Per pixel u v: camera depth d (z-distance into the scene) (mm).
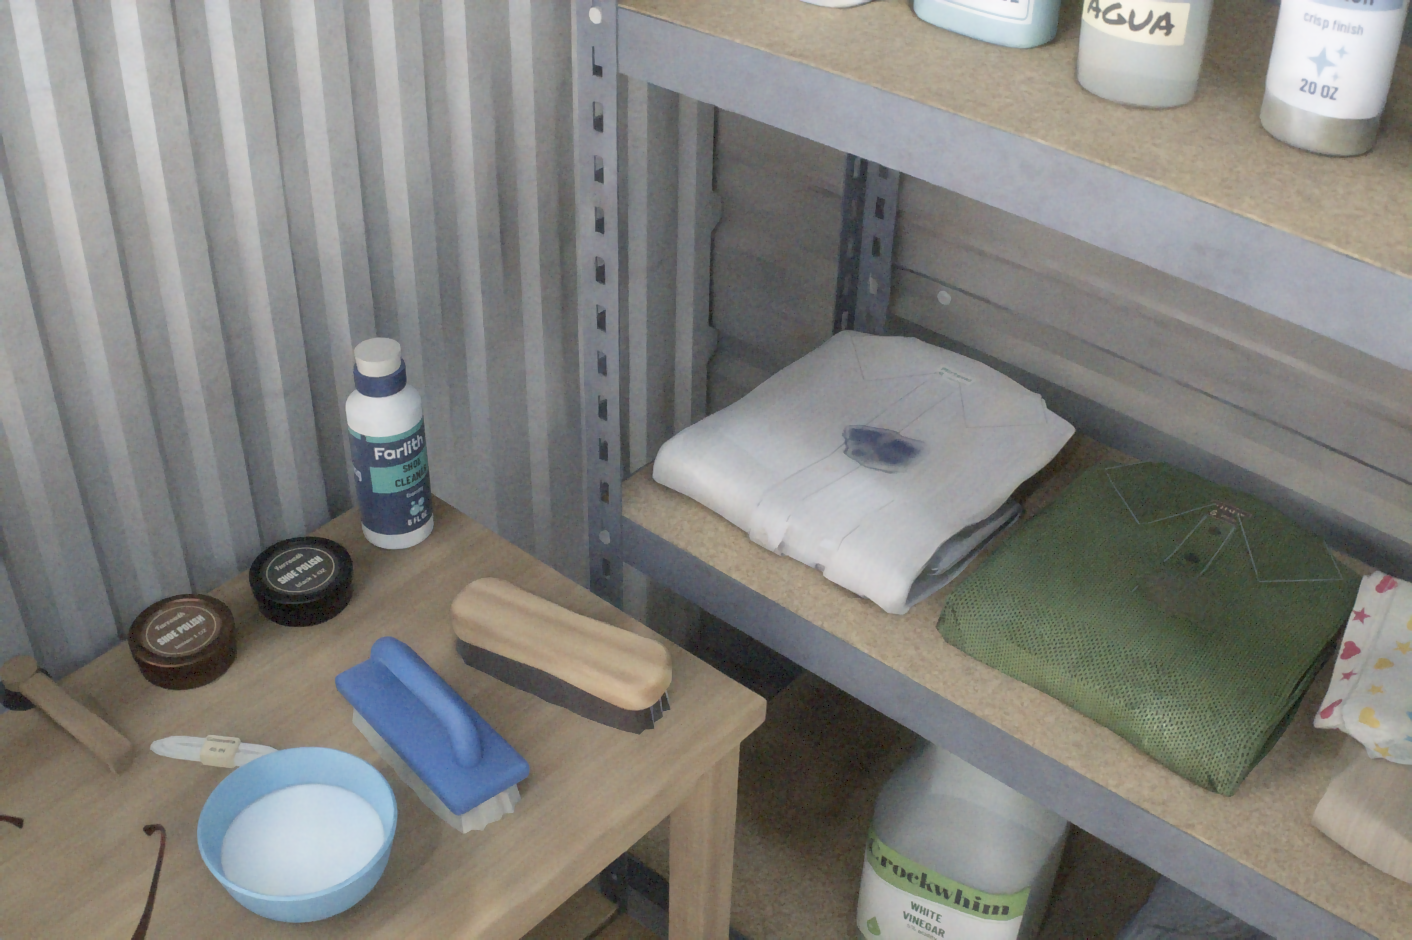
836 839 1409
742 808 1440
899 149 827
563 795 953
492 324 1280
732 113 1397
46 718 991
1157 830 919
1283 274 701
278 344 1104
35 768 954
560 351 1366
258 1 965
